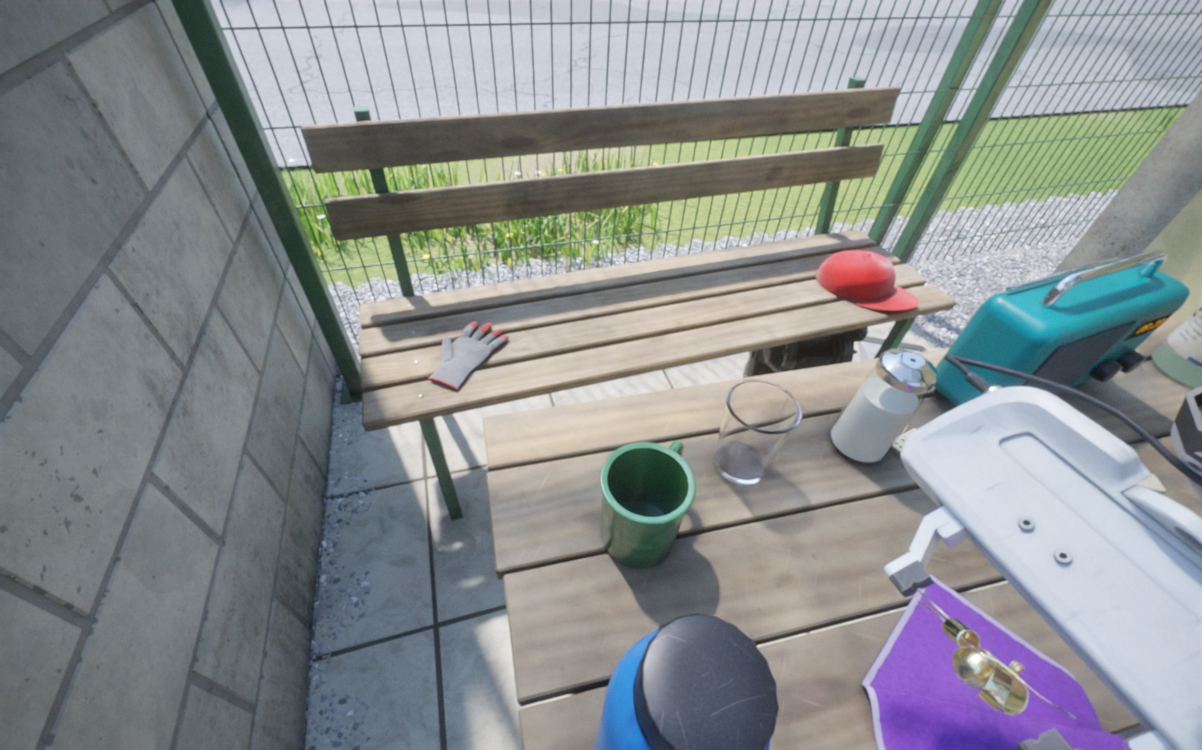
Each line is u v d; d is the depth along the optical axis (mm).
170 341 780
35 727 463
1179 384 685
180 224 871
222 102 988
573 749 373
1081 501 234
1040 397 253
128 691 576
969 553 496
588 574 467
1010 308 534
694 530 506
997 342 548
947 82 1664
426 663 1072
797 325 1229
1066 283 513
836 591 465
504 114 1092
